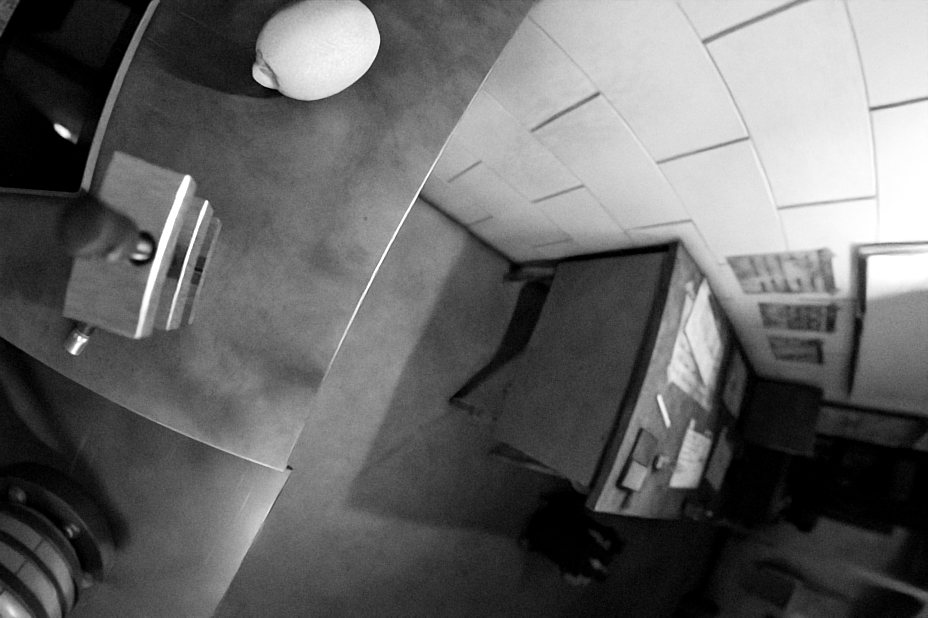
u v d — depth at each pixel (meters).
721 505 1.146
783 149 0.396
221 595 0.351
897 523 1.146
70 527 0.227
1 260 0.125
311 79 0.180
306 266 0.233
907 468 0.860
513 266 1.449
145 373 0.181
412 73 0.262
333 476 1.118
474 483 1.404
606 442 0.715
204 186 0.195
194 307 0.191
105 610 0.263
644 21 0.354
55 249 0.146
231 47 0.191
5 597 0.109
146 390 0.182
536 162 0.786
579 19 0.401
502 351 1.439
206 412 0.202
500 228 1.198
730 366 0.988
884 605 1.504
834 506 1.695
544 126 0.661
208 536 0.350
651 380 0.702
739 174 0.500
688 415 0.829
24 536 0.167
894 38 0.148
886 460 1.079
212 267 0.202
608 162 0.670
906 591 1.135
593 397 0.806
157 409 0.185
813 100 0.295
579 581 1.208
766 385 1.168
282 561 1.024
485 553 1.461
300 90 0.187
